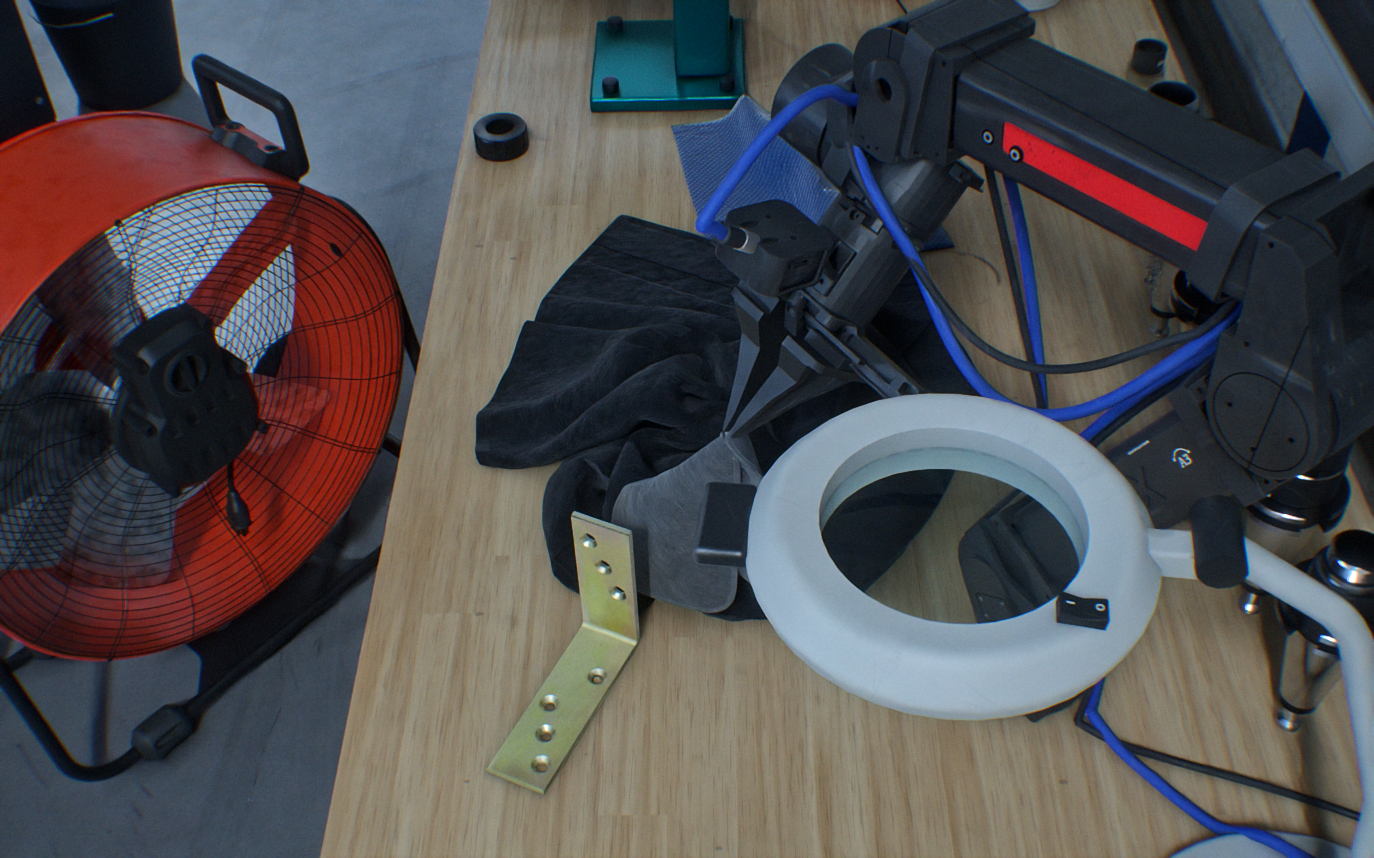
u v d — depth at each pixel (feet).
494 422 3.743
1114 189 2.267
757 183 4.493
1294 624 2.770
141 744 6.503
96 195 5.425
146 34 10.079
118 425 5.940
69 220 5.337
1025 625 1.805
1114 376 3.866
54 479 6.011
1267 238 2.010
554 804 3.011
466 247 4.322
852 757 3.072
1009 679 1.768
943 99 2.454
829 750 3.086
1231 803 2.974
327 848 2.953
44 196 5.441
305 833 6.351
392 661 3.275
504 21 5.235
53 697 6.885
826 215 2.783
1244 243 2.113
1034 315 3.036
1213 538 1.861
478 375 3.931
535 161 4.622
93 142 5.707
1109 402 2.568
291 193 6.567
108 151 5.661
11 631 5.767
